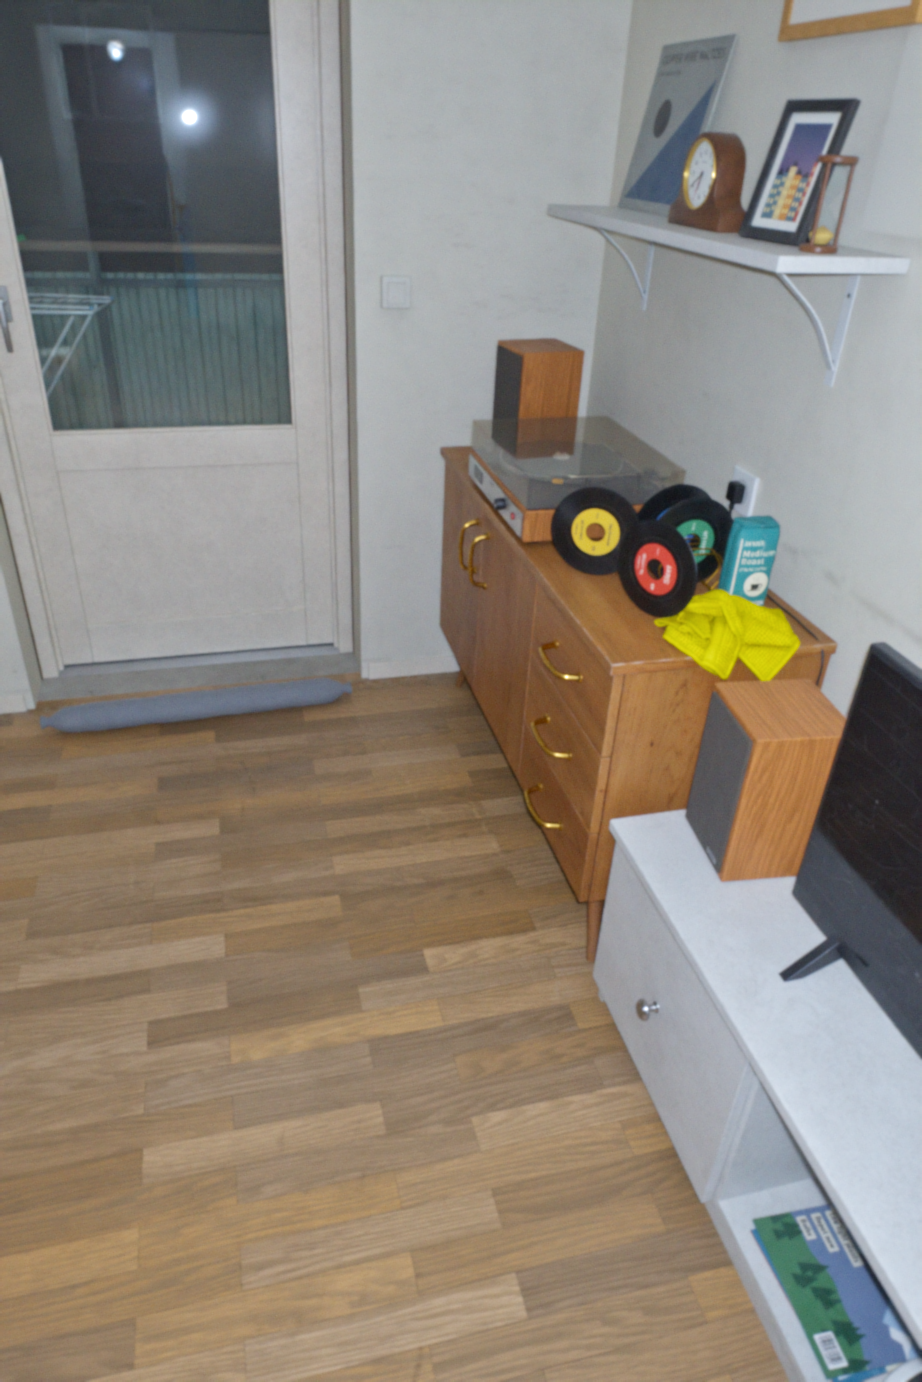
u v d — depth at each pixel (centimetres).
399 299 226.4
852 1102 113.0
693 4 183.5
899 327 137.4
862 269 132.5
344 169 223.5
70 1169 147.4
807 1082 115.2
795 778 135.8
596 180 225.5
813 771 135.6
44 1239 138.1
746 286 175.0
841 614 156.9
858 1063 117.9
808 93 152.4
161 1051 166.8
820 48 148.5
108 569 270.0
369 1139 153.8
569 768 173.7
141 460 255.1
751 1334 130.8
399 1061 167.0
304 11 211.9
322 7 208.0
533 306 237.6
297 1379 123.9
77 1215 141.3
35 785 231.6
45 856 209.5
